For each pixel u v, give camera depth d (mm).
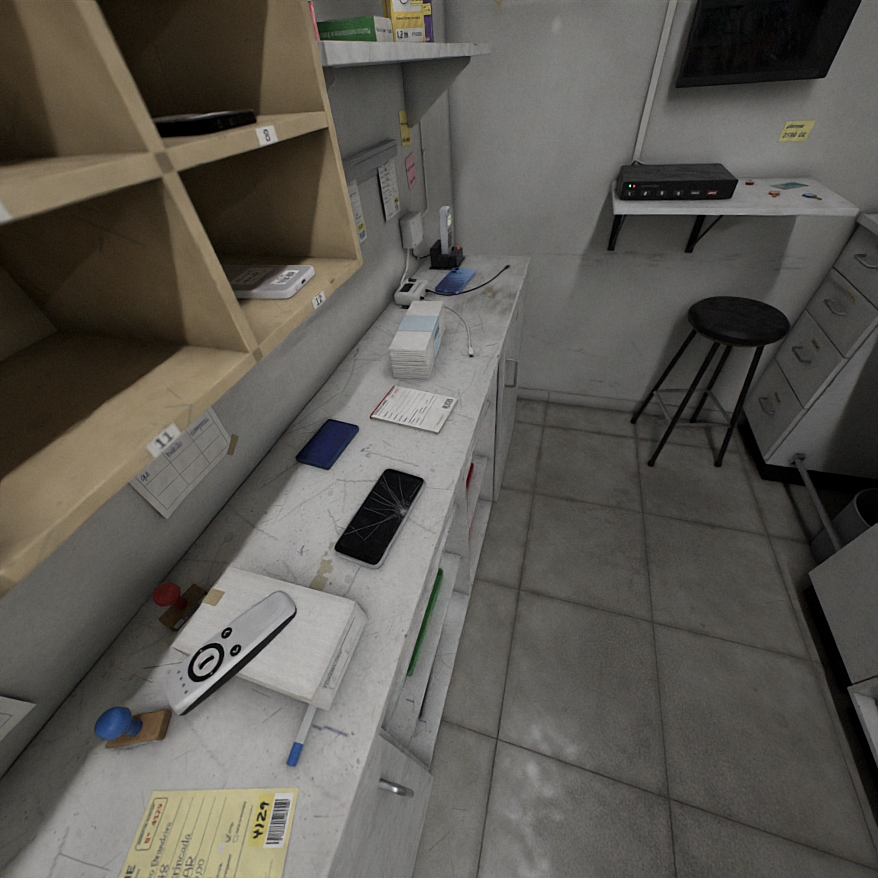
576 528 1549
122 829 358
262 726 408
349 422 750
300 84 354
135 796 374
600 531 1532
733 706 1105
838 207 999
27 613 394
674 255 1471
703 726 1077
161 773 385
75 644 442
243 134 281
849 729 1051
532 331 1859
